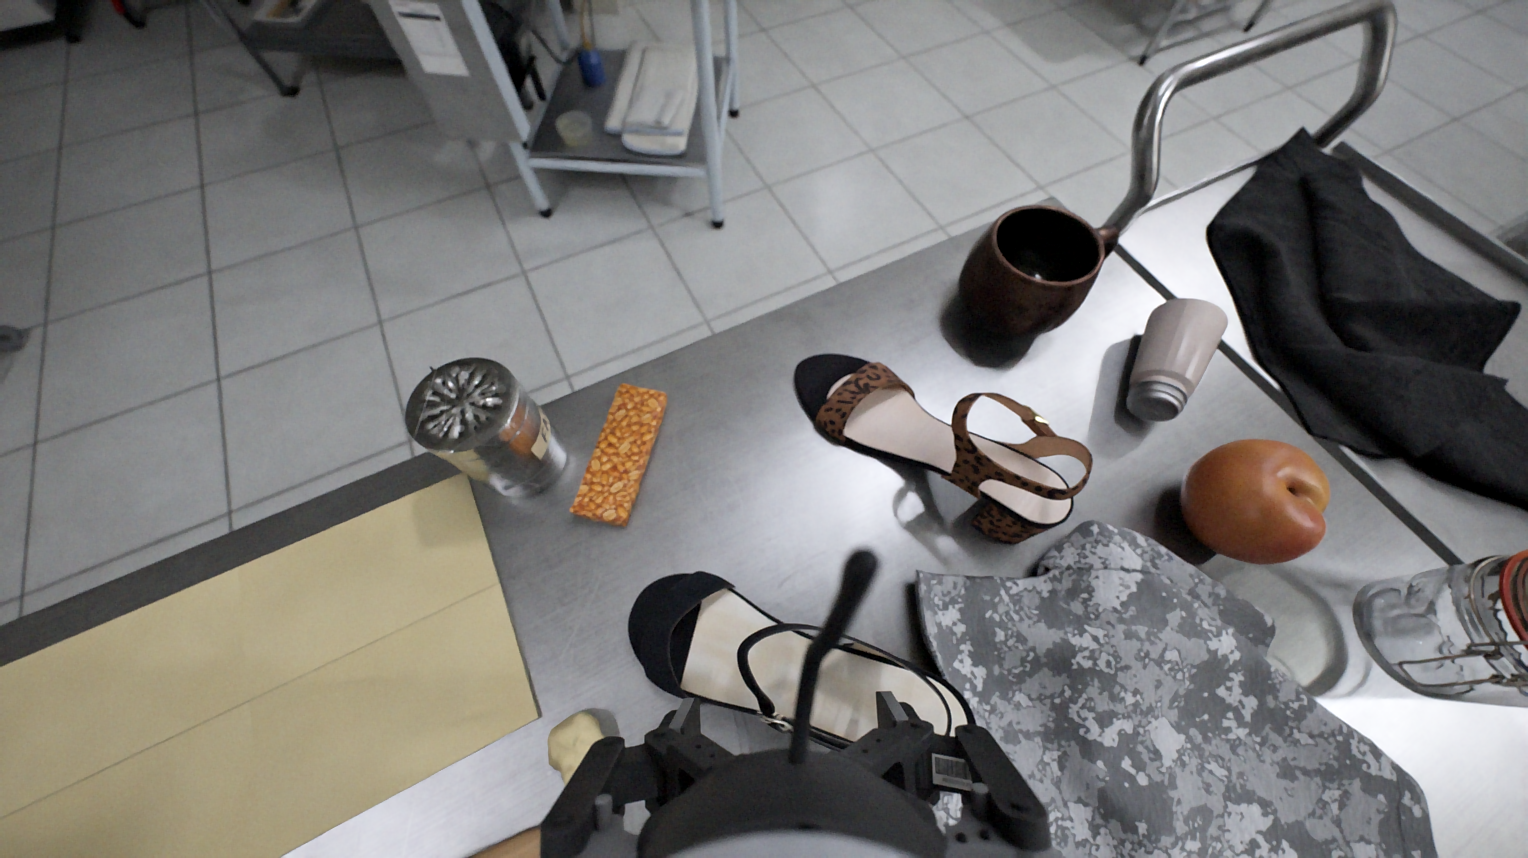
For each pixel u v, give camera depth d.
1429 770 0.333
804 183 1.825
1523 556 0.303
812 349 0.467
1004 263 0.407
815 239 1.710
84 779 0.318
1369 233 0.560
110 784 0.318
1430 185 1.868
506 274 1.627
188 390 1.432
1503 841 0.318
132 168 1.807
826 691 0.305
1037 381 0.456
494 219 1.728
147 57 2.084
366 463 1.347
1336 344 0.500
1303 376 0.504
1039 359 0.466
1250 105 2.055
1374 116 2.036
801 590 0.376
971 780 0.173
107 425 1.383
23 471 1.324
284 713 0.335
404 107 1.973
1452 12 2.376
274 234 1.685
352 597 0.366
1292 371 0.507
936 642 0.347
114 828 0.308
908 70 2.122
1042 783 0.323
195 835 0.307
